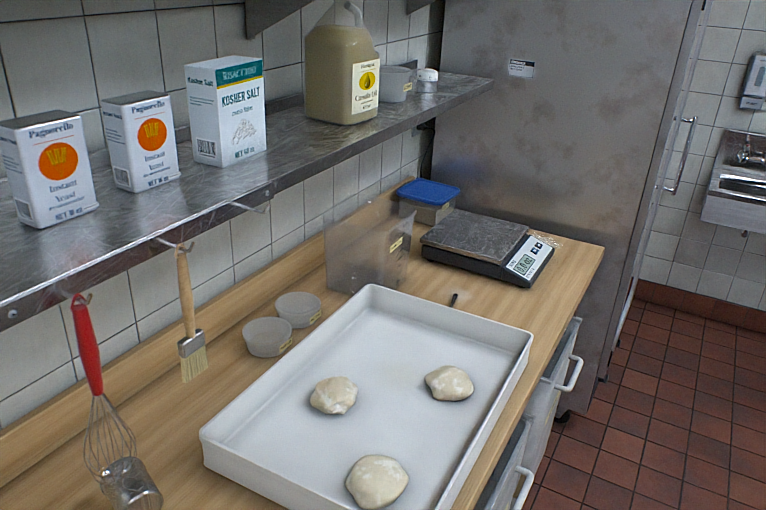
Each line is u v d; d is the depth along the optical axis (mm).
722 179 3029
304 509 1045
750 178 2971
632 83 1905
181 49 1220
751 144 2979
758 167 3003
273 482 1058
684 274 3400
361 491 1068
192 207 966
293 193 1698
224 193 1024
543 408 1841
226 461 1103
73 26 1009
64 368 1170
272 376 1298
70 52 1016
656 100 1891
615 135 1989
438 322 1570
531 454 1938
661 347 3153
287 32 1496
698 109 3055
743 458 2475
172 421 1252
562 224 2195
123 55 1107
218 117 1091
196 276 1433
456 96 1769
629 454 2468
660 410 2715
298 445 1197
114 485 991
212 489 1103
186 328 940
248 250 1584
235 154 1160
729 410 2735
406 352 1485
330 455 1178
